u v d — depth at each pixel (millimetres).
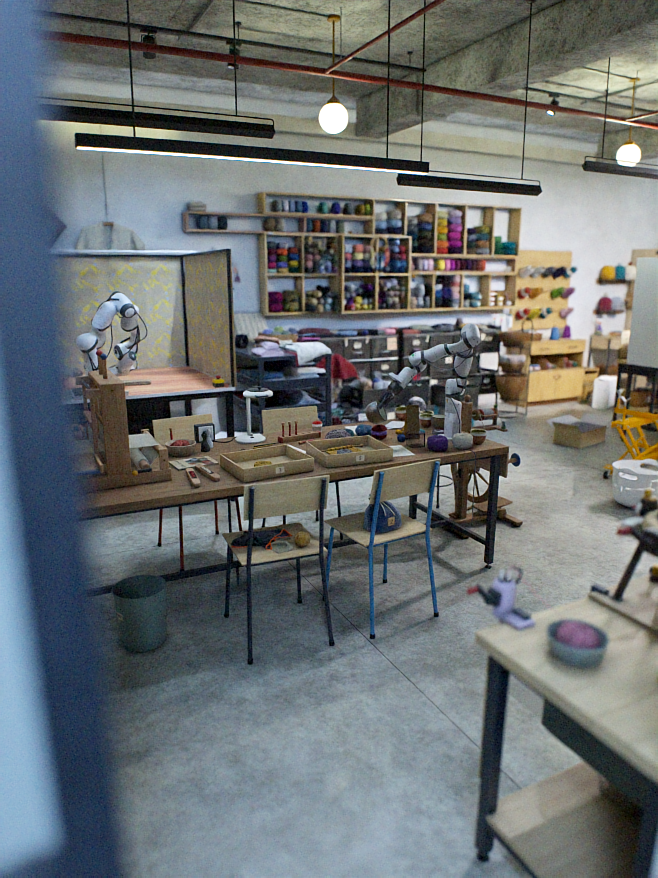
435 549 4012
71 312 5279
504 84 4768
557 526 4369
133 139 2768
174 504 2857
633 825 1738
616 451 6246
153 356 5655
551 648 1569
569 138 8176
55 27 4466
